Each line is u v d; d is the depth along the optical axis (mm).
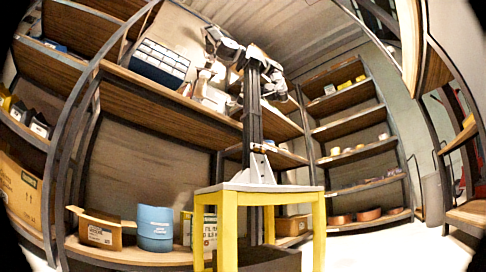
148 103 698
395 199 1146
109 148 724
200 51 1605
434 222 367
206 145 1208
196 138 1089
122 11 704
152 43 975
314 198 447
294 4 1680
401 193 1112
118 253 330
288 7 1736
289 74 3027
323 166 1894
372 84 1501
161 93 640
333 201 1728
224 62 1866
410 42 365
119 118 785
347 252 728
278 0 1647
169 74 1052
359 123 1632
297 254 397
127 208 696
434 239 247
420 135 1087
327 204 1740
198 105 761
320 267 348
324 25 1935
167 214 613
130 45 968
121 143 798
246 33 2237
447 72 319
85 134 587
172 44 1329
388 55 764
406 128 1260
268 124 1676
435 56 296
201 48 1632
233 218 301
